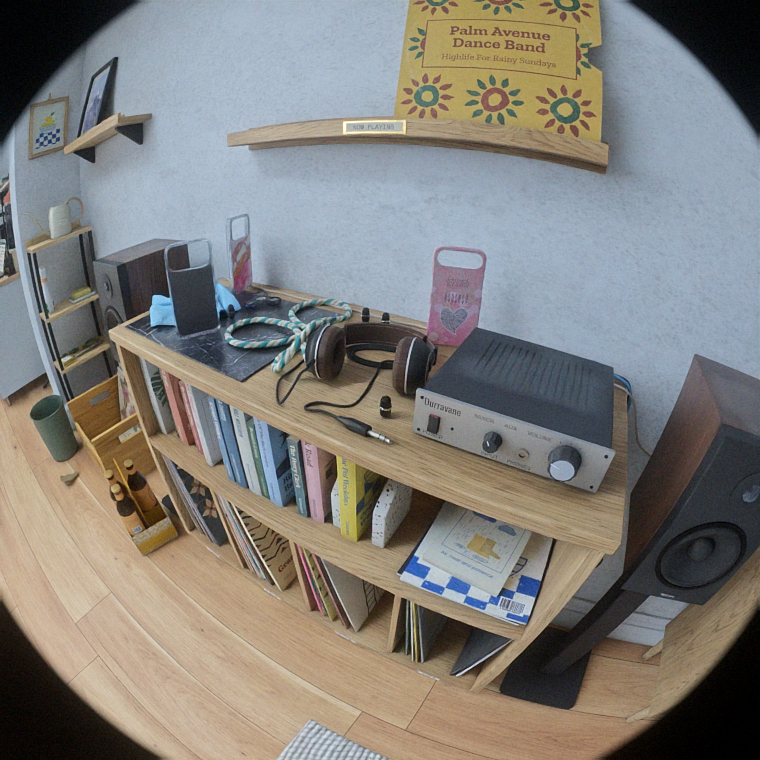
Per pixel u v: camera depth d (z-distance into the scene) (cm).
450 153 57.2
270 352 60.7
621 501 36.2
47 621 70.0
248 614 94.1
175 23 65.4
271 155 73.2
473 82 45.9
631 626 77.9
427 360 49.8
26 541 92.9
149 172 94.8
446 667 70.9
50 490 117.8
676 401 49.5
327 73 58.9
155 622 84.8
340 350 55.9
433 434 44.3
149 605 89.3
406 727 67.4
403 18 47.5
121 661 69.7
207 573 104.1
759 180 31.7
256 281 91.0
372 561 60.0
